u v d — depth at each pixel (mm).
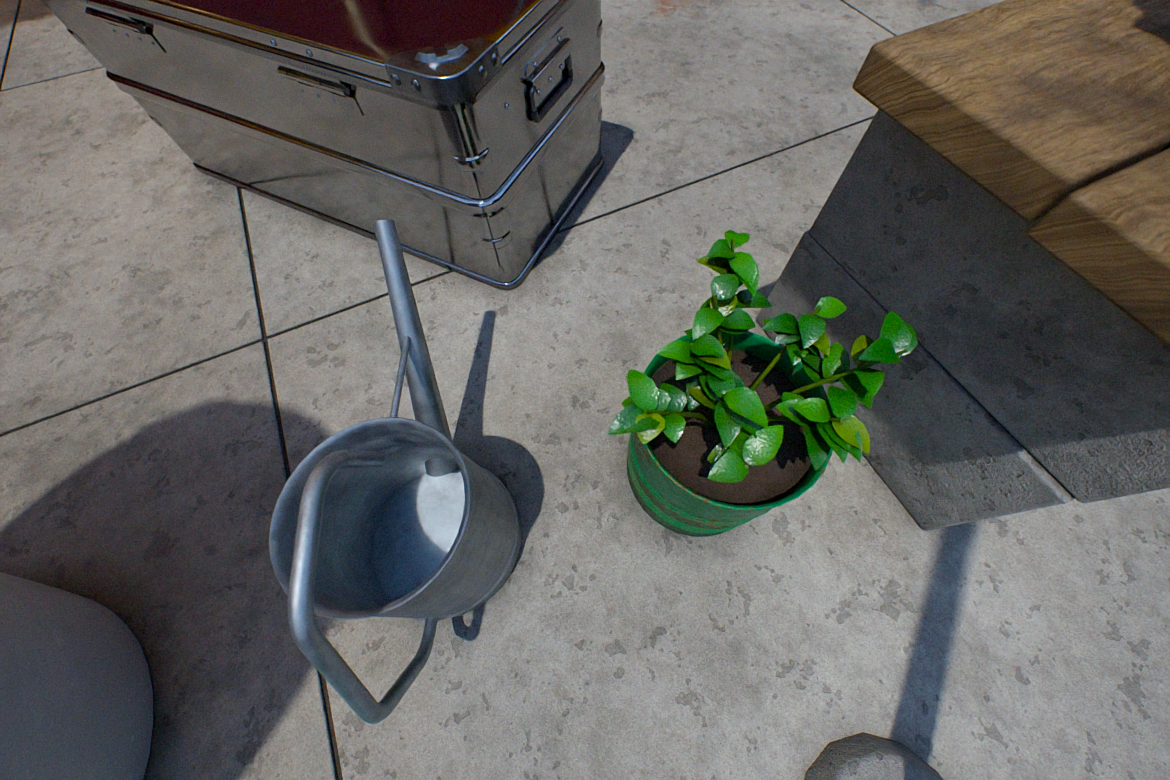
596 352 696
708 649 511
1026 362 378
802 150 910
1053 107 276
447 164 551
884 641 513
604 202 848
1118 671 496
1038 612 524
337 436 405
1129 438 336
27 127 981
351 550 488
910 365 481
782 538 566
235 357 701
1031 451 406
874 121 408
